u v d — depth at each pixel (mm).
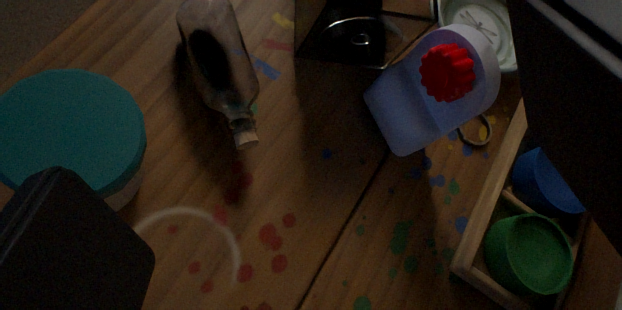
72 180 86
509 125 381
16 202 79
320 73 345
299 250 299
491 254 319
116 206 256
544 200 332
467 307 322
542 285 311
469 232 330
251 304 279
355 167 330
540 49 62
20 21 1188
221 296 276
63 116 215
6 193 259
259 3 348
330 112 338
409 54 310
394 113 312
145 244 100
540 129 76
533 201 341
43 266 74
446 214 340
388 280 311
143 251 99
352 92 349
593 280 362
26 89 214
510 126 378
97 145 216
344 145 333
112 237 91
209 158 299
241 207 296
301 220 305
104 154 216
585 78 51
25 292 70
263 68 332
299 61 343
